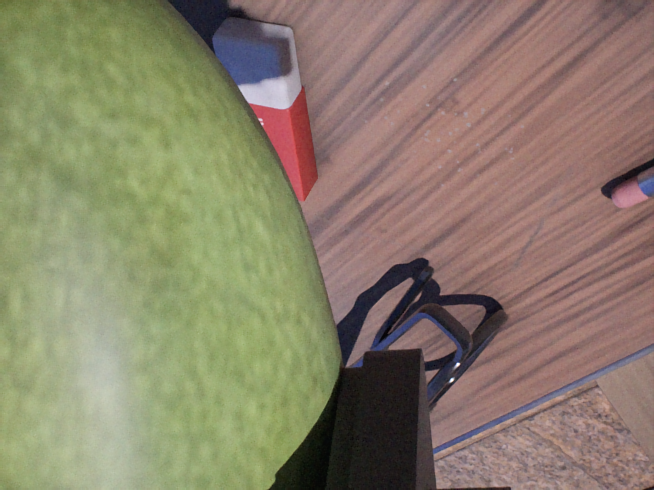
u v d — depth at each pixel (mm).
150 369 82
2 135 80
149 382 82
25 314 80
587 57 287
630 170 308
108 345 81
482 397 414
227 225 86
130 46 85
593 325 360
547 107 304
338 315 413
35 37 82
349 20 310
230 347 85
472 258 361
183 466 84
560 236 338
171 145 84
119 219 81
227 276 85
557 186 324
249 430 86
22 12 83
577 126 305
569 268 346
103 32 84
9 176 80
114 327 81
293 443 90
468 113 317
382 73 319
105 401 81
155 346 82
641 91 288
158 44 87
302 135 342
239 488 86
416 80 316
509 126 315
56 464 81
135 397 82
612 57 284
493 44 296
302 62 329
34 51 82
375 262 382
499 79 304
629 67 285
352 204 365
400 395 92
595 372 379
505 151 322
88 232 80
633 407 616
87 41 83
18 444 81
